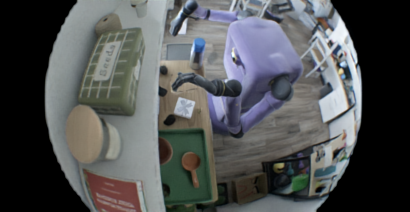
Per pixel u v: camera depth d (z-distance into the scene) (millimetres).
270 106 643
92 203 142
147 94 274
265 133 1695
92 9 224
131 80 229
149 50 315
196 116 803
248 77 669
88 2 183
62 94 168
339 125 1554
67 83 188
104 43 232
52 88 124
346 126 1335
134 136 239
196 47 737
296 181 974
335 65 1525
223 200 1266
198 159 683
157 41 329
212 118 1492
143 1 371
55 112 135
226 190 1351
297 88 2075
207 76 1889
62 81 166
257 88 700
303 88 2105
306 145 1699
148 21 356
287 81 592
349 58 1360
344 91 1341
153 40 329
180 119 784
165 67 850
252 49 649
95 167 196
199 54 779
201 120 798
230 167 1483
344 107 1339
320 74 2337
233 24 734
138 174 213
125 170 210
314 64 2444
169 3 2036
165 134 737
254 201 1228
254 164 1524
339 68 1519
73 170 154
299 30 2943
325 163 750
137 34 250
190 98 839
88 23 232
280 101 612
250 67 640
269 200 1117
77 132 134
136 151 229
